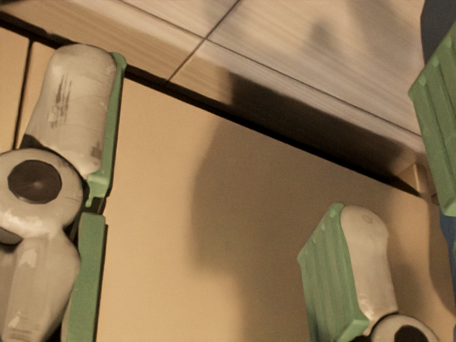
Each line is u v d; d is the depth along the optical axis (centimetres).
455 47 14.5
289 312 64.0
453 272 57.3
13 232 12.3
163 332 56.7
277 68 75.5
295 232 68.8
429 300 74.0
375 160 86.8
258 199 68.3
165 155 65.0
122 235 58.8
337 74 76.3
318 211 71.7
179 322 57.9
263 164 70.8
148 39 72.4
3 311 11.7
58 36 71.9
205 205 64.7
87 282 11.9
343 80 76.9
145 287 57.7
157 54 73.9
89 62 14.5
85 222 12.6
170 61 74.6
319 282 18.4
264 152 71.6
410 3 69.5
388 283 17.5
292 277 66.1
